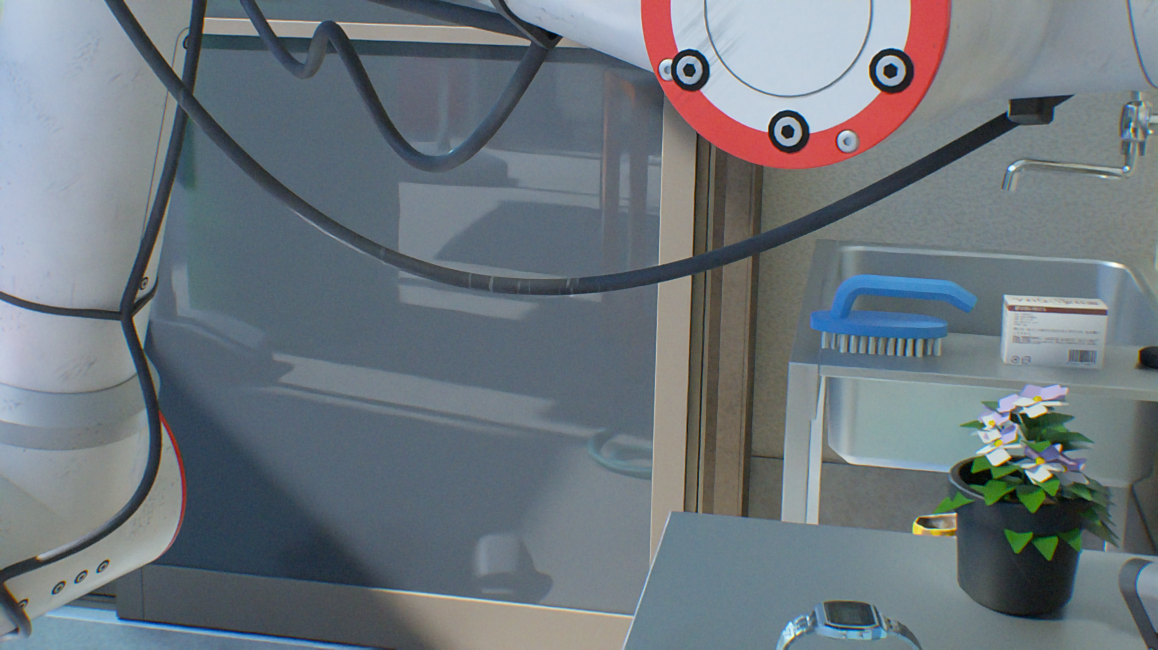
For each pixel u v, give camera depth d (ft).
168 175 2.428
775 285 7.749
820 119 1.271
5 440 2.538
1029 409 3.183
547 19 1.467
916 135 7.465
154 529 2.814
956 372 5.228
